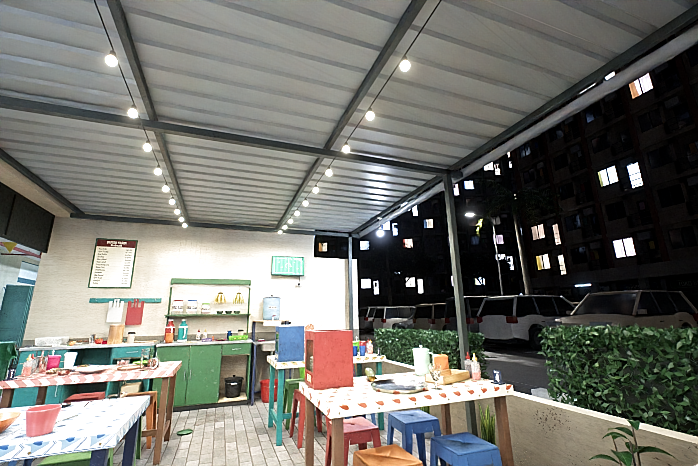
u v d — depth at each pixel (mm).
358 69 2108
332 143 2862
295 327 3412
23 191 3737
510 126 2801
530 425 2413
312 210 4854
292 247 5762
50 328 4341
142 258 4908
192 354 4450
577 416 2106
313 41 1870
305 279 5710
